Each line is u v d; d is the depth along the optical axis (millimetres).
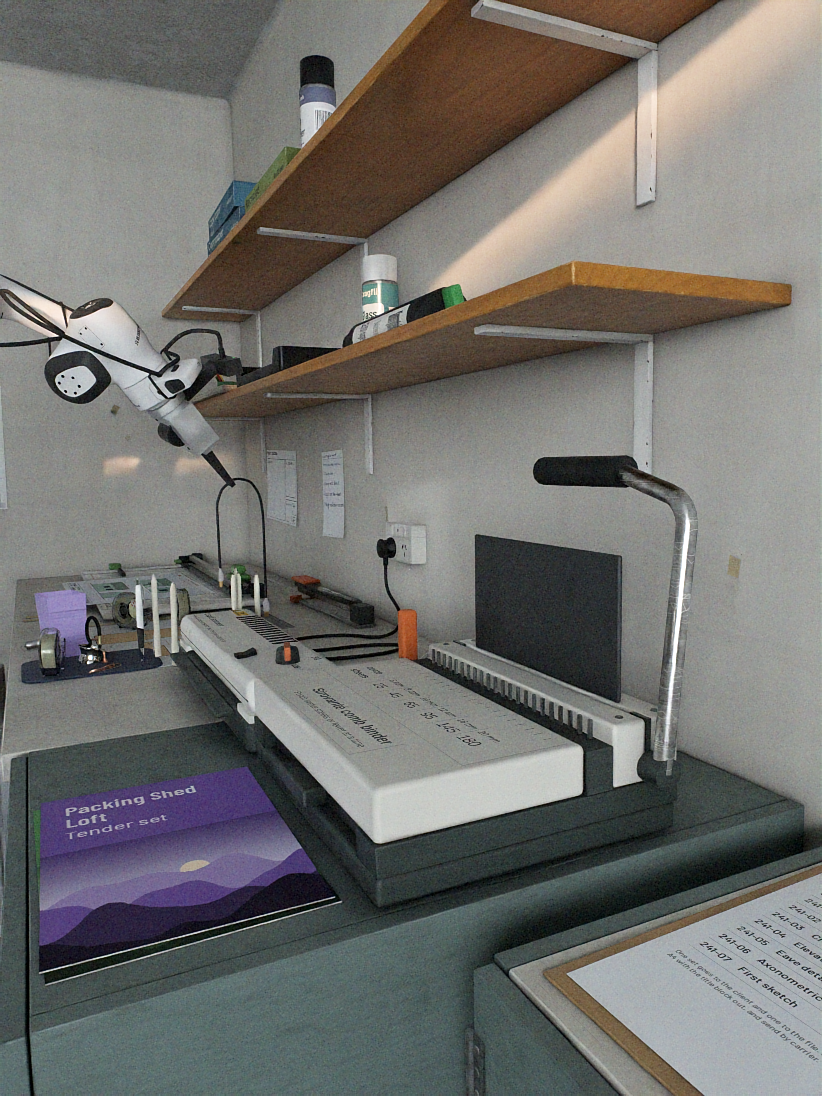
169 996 515
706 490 875
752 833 740
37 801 813
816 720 769
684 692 925
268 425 2424
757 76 782
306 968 555
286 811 778
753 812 756
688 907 602
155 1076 516
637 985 507
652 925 578
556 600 808
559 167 1070
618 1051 456
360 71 1636
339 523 1912
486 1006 523
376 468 1697
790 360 769
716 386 853
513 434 1213
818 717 767
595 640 756
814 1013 479
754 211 795
